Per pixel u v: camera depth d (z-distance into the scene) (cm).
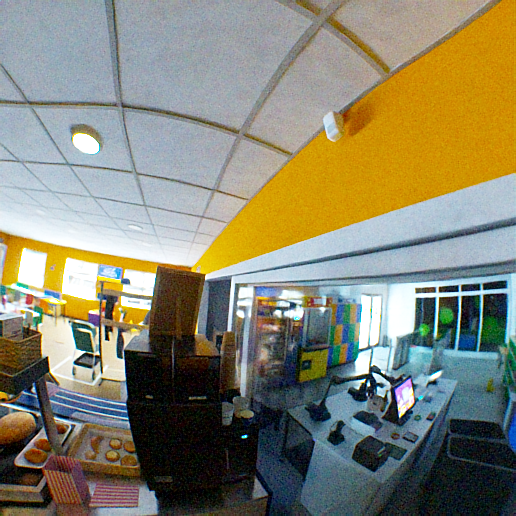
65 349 234.4
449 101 21.6
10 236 286.9
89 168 85.6
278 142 79.6
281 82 48.1
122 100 46.1
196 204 152.4
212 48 33.9
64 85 25.6
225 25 26.2
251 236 126.5
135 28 19.5
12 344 20.9
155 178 109.8
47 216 161.7
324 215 63.1
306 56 36.7
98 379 203.8
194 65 39.4
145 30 21.4
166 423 43.6
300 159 82.8
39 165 62.1
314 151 73.0
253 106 59.3
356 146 51.5
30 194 93.1
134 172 100.2
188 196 138.0
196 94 52.3
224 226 205.7
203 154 89.5
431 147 29.1
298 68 41.7
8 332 22.8
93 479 24.3
